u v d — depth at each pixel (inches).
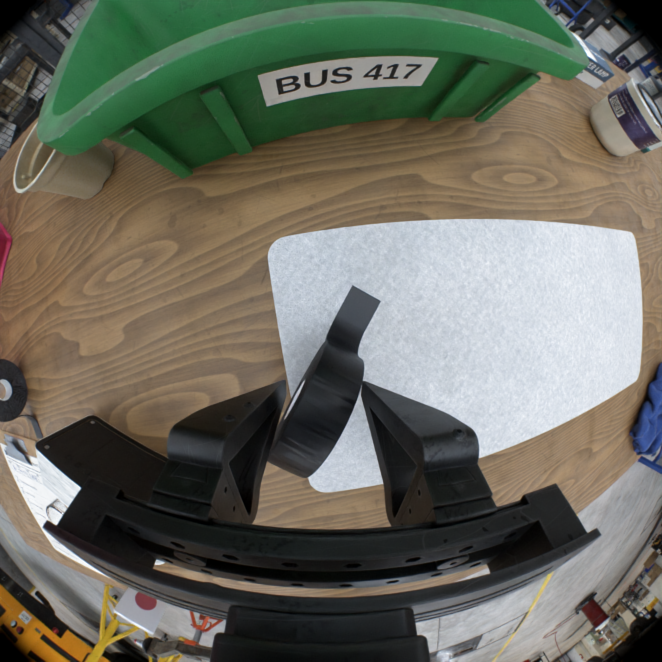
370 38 2.70
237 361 7.88
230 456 2.77
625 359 7.95
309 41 2.66
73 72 2.25
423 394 7.92
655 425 7.18
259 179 7.31
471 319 7.69
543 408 8.07
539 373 7.91
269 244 7.53
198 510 2.05
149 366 7.89
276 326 7.78
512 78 4.02
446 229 7.40
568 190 7.25
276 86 4.32
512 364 7.86
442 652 56.68
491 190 7.34
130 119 3.01
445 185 7.34
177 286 7.63
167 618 51.51
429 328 7.71
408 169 7.29
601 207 7.27
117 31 2.96
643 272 7.57
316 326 7.68
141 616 6.32
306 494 8.39
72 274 7.49
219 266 7.58
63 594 57.44
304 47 2.79
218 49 2.35
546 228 7.35
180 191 7.29
